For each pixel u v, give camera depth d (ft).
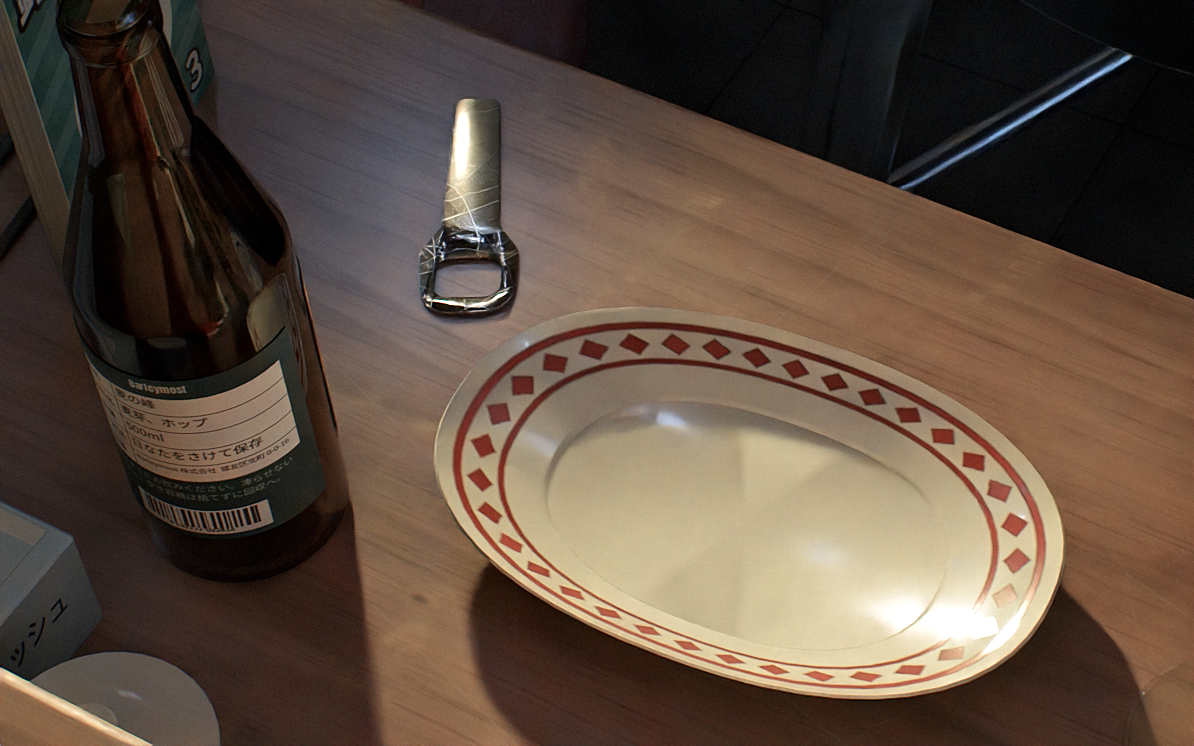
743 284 3.346
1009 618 2.935
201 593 3.087
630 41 7.408
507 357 3.196
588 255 3.389
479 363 3.181
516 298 3.349
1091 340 3.261
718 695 2.966
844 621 2.995
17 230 3.449
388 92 3.591
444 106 3.570
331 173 3.501
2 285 3.405
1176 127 7.101
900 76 6.158
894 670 2.912
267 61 3.640
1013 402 3.207
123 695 2.739
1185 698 2.935
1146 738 2.906
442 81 3.600
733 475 3.132
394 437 3.218
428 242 3.406
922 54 7.321
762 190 3.445
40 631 2.958
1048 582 2.951
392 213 3.451
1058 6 5.226
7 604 2.895
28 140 3.208
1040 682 2.957
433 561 3.100
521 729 2.951
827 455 3.144
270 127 3.560
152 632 3.056
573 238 3.408
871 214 3.410
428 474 3.181
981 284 3.327
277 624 3.055
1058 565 2.961
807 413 3.170
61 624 2.992
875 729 2.929
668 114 3.540
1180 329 3.266
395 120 3.557
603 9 7.495
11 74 3.120
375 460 3.198
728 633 2.993
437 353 3.299
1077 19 5.212
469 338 3.311
